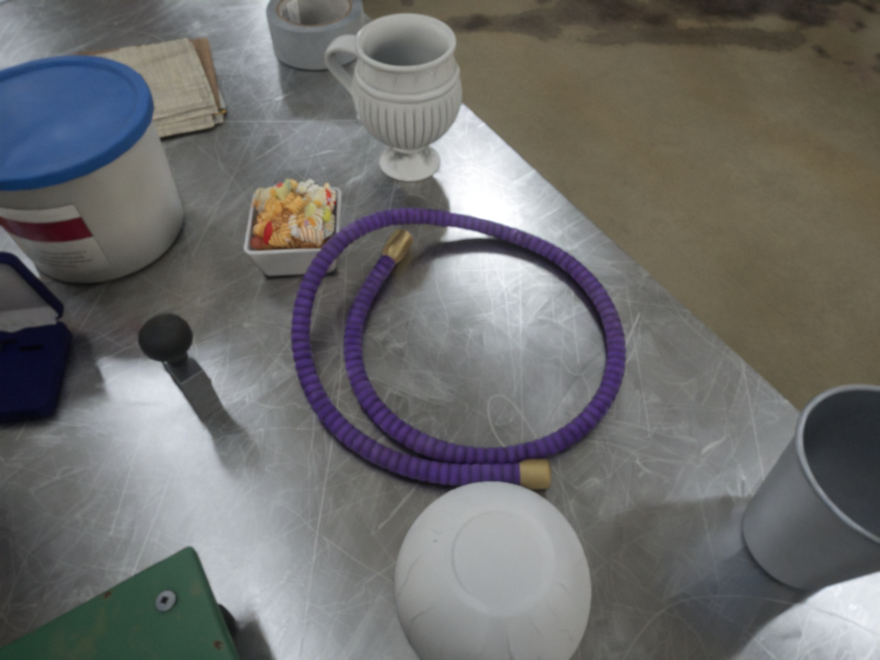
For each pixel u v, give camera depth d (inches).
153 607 12.34
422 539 14.41
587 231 22.69
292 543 16.03
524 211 23.30
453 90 21.52
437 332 19.99
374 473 17.16
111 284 21.11
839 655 14.56
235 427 17.97
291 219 20.11
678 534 16.21
